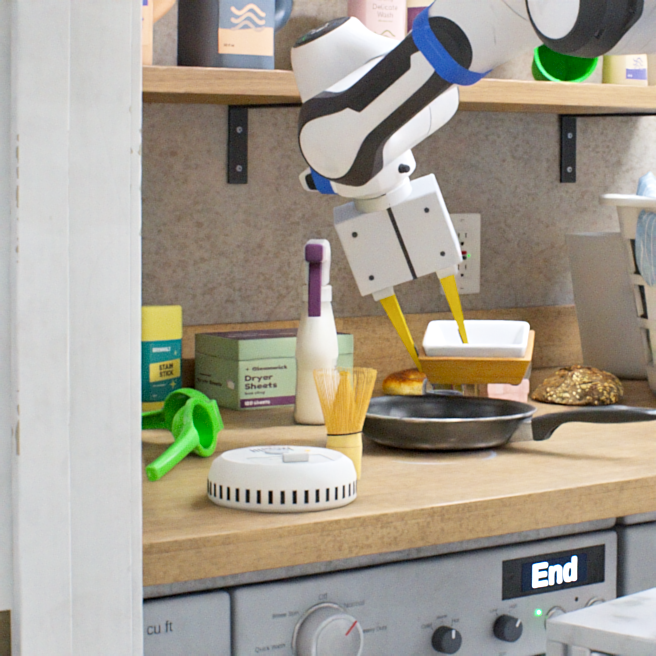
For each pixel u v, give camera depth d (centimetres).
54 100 113.5
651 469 187.4
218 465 166.1
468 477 182.0
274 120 249.2
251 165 247.2
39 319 113.3
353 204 205.2
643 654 132.3
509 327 216.1
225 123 244.5
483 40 172.2
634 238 240.2
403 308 263.4
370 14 225.3
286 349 231.2
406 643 174.8
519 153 275.6
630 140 289.4
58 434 114.3
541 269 278.9
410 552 175.0
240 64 216.8
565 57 252.3
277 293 250.3
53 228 113.7
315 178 202.3
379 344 259.0
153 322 225.7
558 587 186.3
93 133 116.4
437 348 209.1
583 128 283.3
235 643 163.5
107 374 117.5
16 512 113.1
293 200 251.4
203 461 189.5
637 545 193.0
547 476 183.0
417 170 264.1
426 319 263.9
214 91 201.6
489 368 209.0
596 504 179.4
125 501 118.6
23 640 113.1
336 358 218.5
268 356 229.7
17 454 112.8
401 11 227.6
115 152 117.4
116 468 118.1
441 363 209.0
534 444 203.4
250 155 247.0
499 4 169.8
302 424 216.7
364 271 203.8
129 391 118.6
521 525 173.6
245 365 227.8
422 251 203.5
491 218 272.7
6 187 112.9
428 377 210.2
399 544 164.9
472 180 270.3
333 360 217.0
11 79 112.6
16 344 112.6
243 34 216.9
